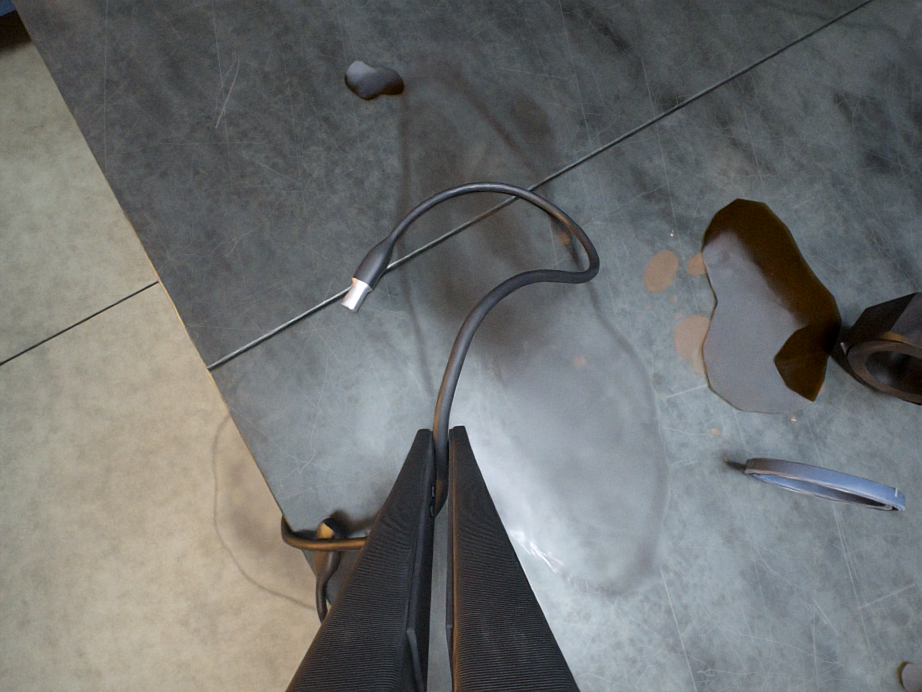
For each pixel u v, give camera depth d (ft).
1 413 3.310
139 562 3.160
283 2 0.908
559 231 0.838
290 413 0.758
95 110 0.848
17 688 2.990
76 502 3.217
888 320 0.708
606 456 0.765
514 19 0.922
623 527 0.744
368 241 0.820
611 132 0.882
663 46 0.923
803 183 0.877
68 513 3.201
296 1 0.910
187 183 0.828
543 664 0.220
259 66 0.879
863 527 0.759
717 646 0.716
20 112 3.762
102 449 3.290
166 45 0.880
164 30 0.886
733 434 0.780
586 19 0.929
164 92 0.861
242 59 0.881
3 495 3.207
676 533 0.746
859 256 0.852
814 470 0.615
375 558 0.301
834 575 0.743
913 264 0.853
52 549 3.154
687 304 0.821
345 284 0.804
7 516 3.182
